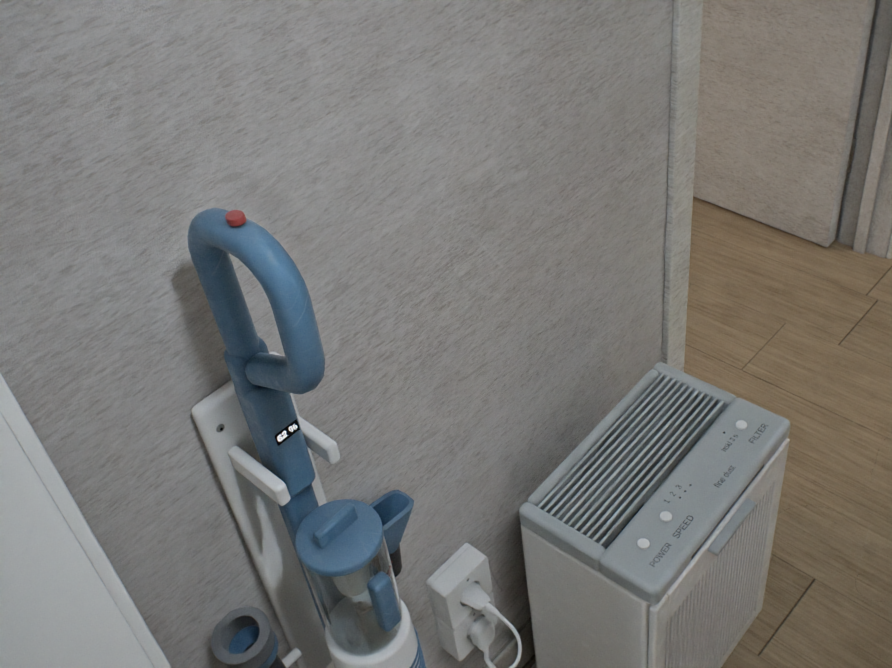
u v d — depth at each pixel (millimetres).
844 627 1610
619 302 1396
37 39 642
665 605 1162
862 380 2024
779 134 2284
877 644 1580
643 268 1410
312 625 1111
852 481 1832
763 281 2304
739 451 1264
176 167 760
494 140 1039
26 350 726
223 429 882
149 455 855
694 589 1244
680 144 1321
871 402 1975
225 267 758
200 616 989
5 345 711
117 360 790
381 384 1060
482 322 1157
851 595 1653
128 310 779
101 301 757
